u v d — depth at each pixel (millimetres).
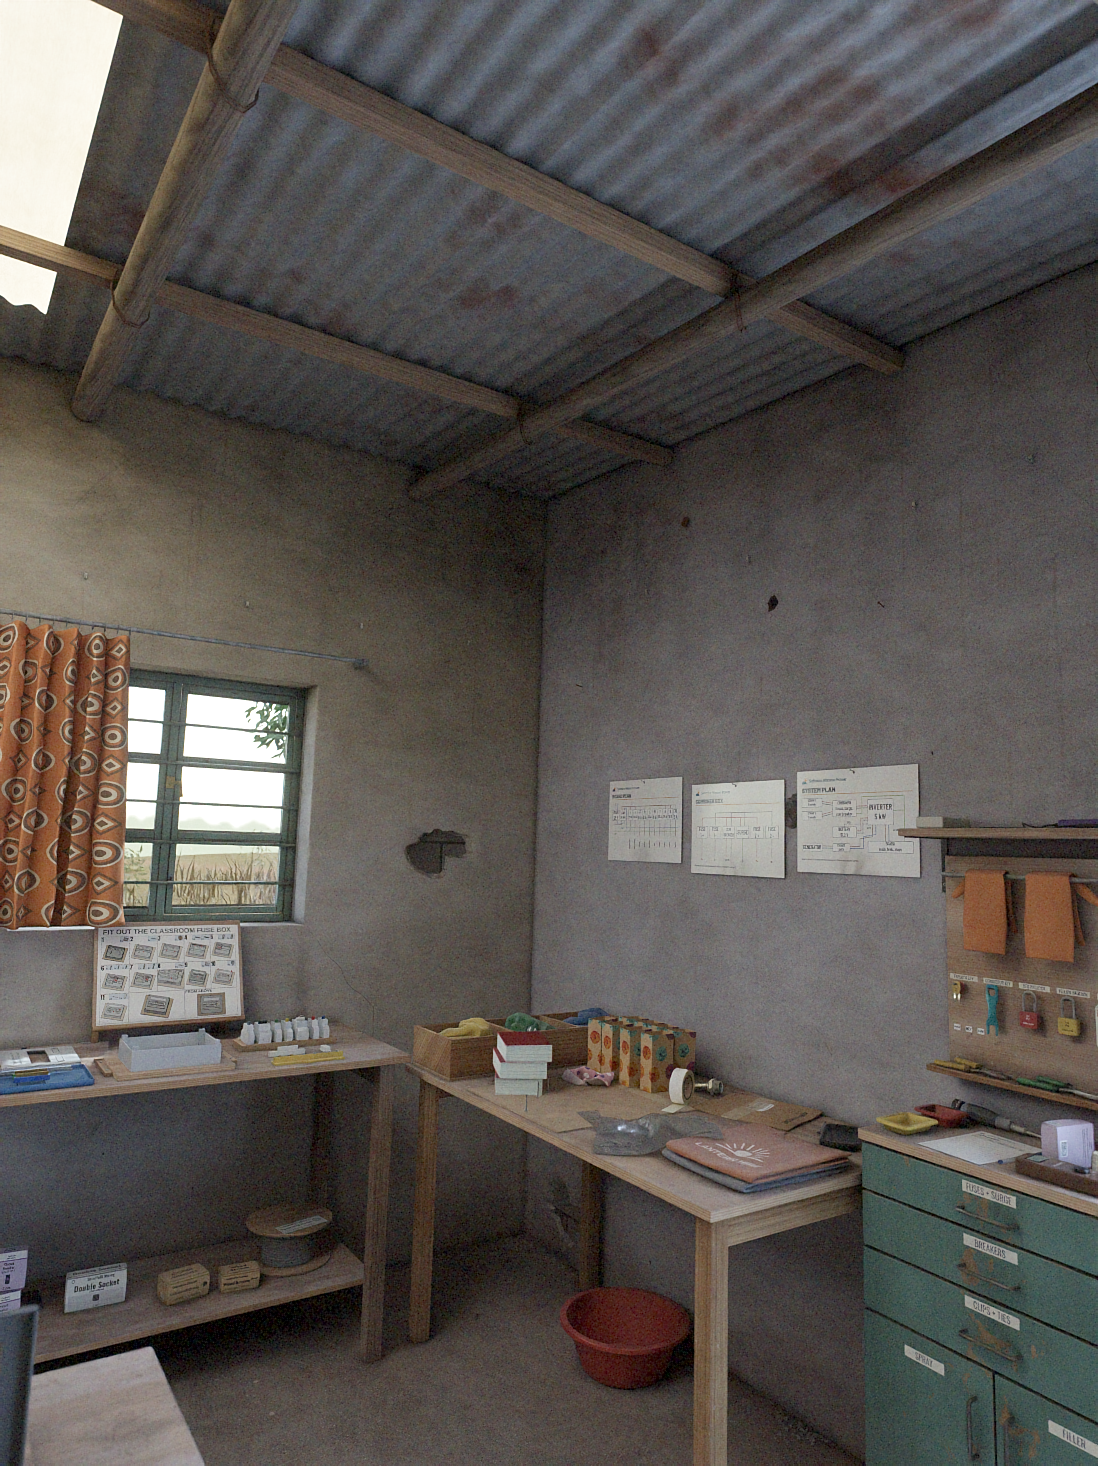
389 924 3476
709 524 3156
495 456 3168
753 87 1693
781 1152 2091
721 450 3141
